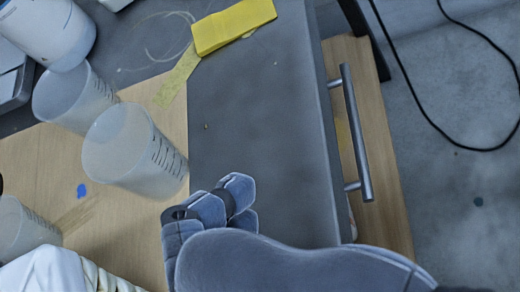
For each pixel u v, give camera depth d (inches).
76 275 13.48
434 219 51.15
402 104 57.39
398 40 60.72
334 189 17.28
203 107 20.72
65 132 23.49
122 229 20.00
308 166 17.84
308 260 6.72
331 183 17.29
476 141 52.37
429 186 52.64
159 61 22.76
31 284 13.96
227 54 21.29
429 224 51.16
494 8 57.17
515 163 49.86
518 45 54.32
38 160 23.55
